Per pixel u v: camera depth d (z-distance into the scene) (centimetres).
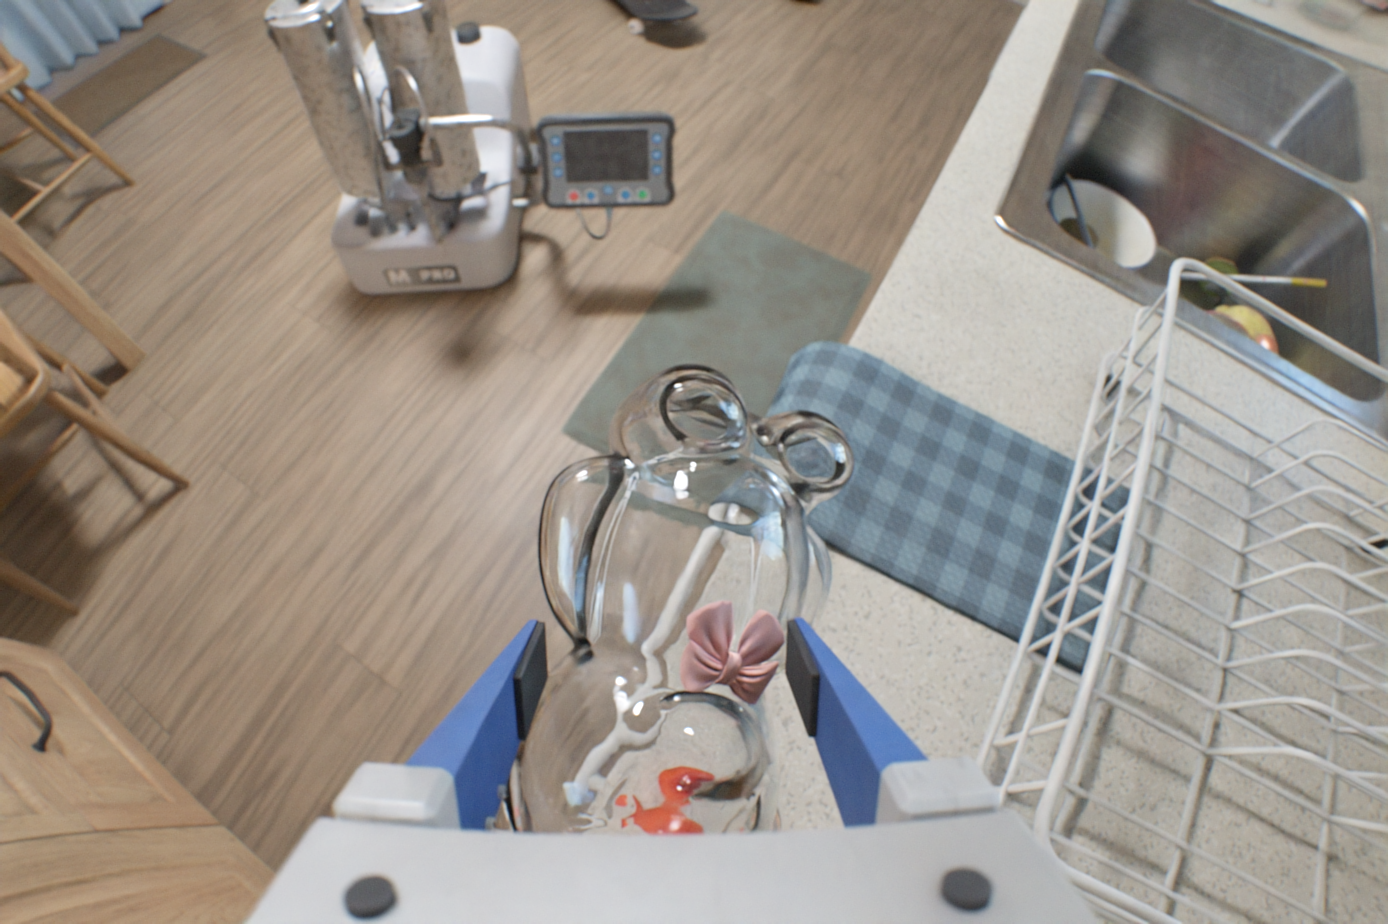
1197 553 43.9
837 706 13.0
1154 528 44.6
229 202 179.6
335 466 142.9
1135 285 55.1
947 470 45.6
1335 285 65.0
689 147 193.8
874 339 50.8
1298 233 71.7
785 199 185.4
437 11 109.4
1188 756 37.4
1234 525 45.0
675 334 161.4
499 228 152.0
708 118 200.7
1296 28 85.3
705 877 7.3
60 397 105.9
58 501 134.9
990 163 61.5
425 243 148.9
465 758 10.7
